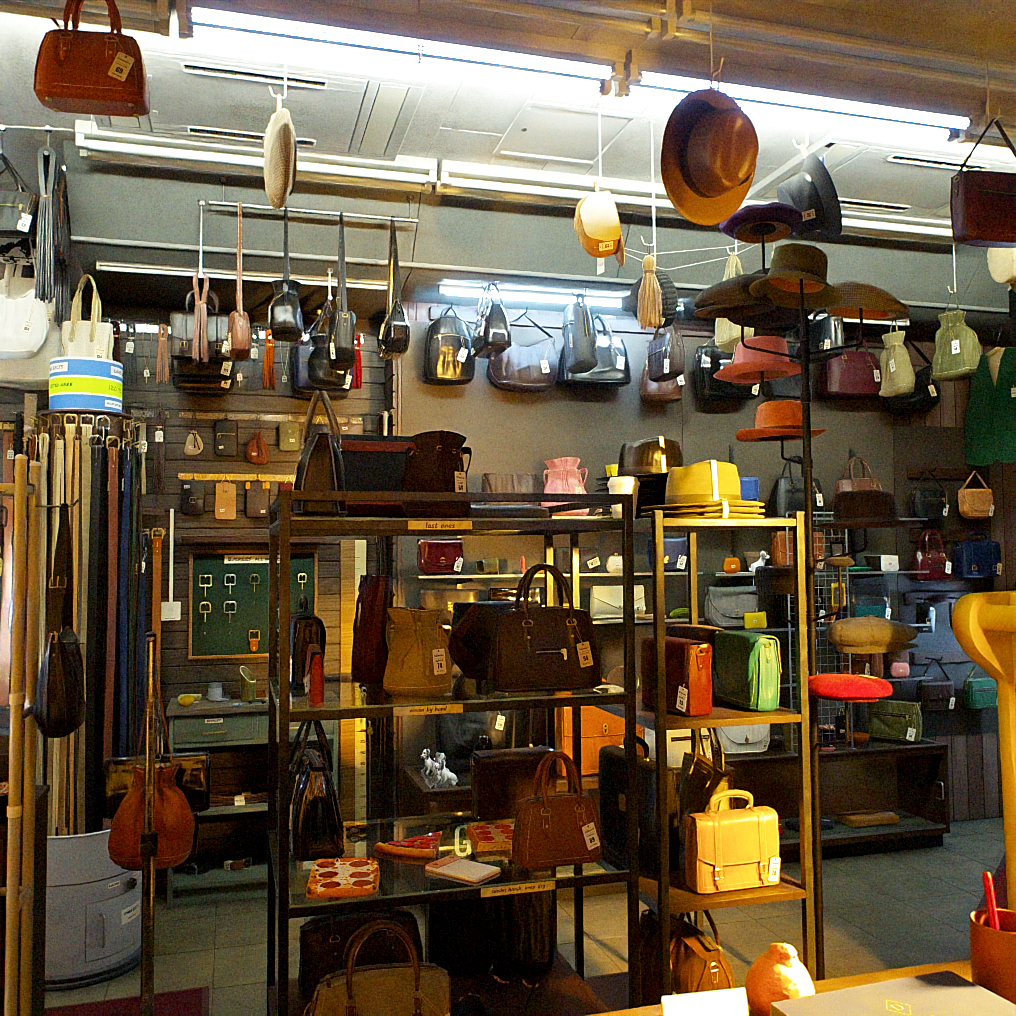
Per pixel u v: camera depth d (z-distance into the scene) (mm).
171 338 3775
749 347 3016
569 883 2244
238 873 4016
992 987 1003
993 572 5000
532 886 2218
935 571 4899
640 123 3309
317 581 4386
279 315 3554
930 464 5079
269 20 2541
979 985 1017
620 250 3107
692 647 2422
